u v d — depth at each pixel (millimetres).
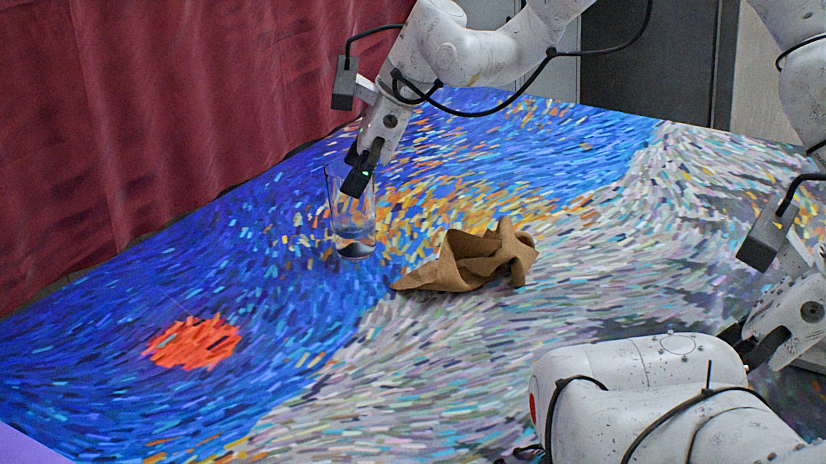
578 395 873
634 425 834
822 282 1069
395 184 2024
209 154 1977
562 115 2259
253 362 1562
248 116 2032
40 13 1634
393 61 1638
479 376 1509
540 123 2230
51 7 1644
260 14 2007
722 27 3069
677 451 827
